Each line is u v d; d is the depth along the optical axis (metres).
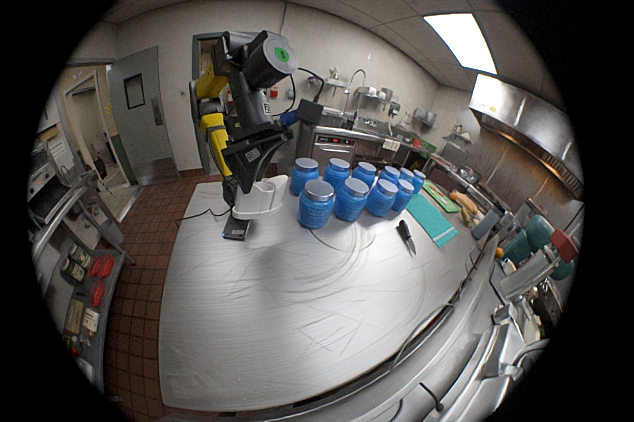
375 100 2.050
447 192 0.955
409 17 0.593
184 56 0.906
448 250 0.447
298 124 2.073
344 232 0.460
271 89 1.578
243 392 0.121
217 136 0.318
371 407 0.081
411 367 0.136
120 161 1.265
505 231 0.416
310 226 0.440
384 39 1.275
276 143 0.182
